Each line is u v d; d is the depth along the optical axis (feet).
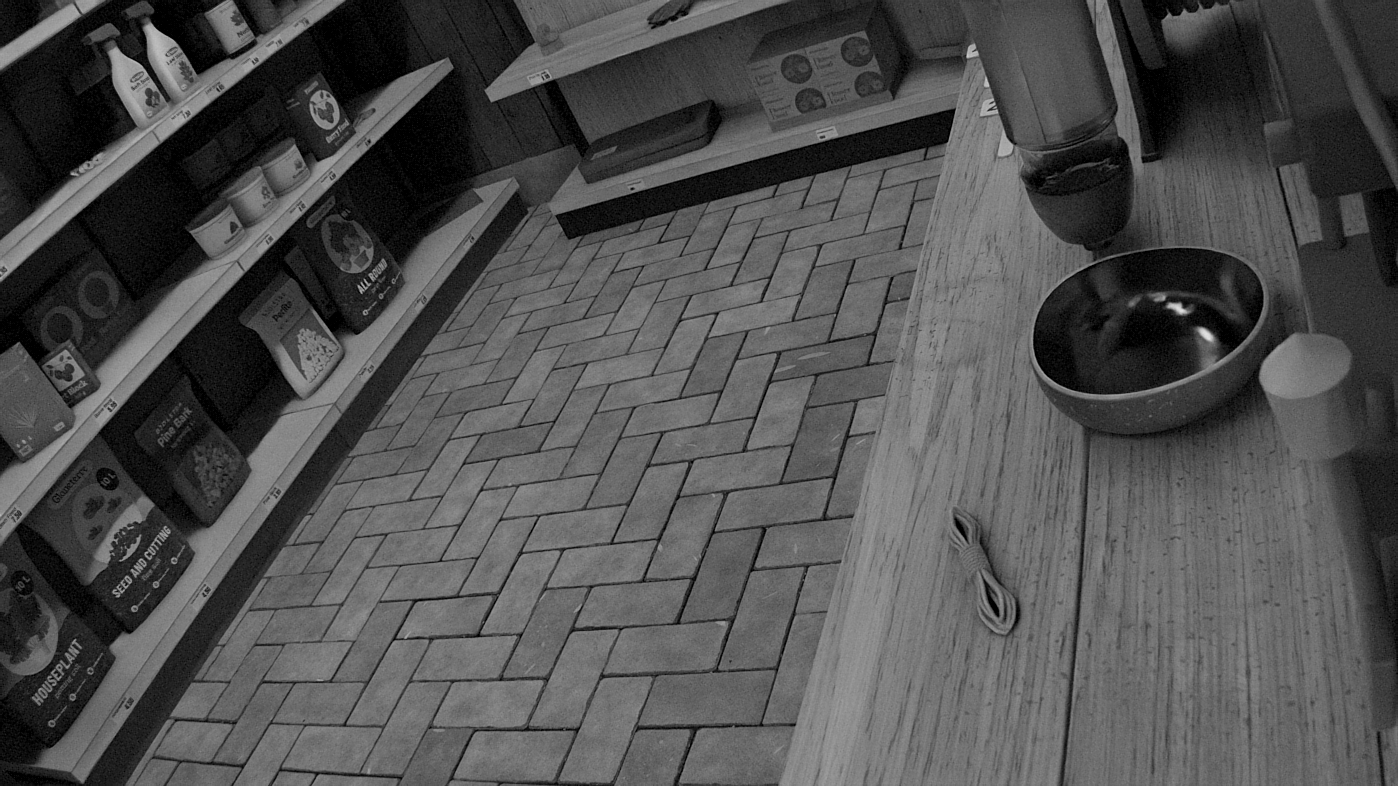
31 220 7.424
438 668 6.714
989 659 1.724
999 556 1.886
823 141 9.631
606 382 8.610
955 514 1.979
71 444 7.053
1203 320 2.062
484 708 6.262
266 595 8.257
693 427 7.657
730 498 6.858
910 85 9.515
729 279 9.098
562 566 7.019
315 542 8.601
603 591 6.657
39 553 8.036
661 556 6.695
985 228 2.740
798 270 8.739
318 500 9.103
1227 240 2.289
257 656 7.647
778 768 5.101
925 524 2.024
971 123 3.237
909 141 9.530
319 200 10.007
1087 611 1.712
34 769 6.878
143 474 9.039
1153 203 2.518
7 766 7.096
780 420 7.276
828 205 9.420
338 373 9.776
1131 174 2.310
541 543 7.308
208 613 7.974
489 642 6.716
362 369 9.648
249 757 6.780
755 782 5.092
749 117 10.461
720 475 7.084
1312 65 1.354
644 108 11.157
